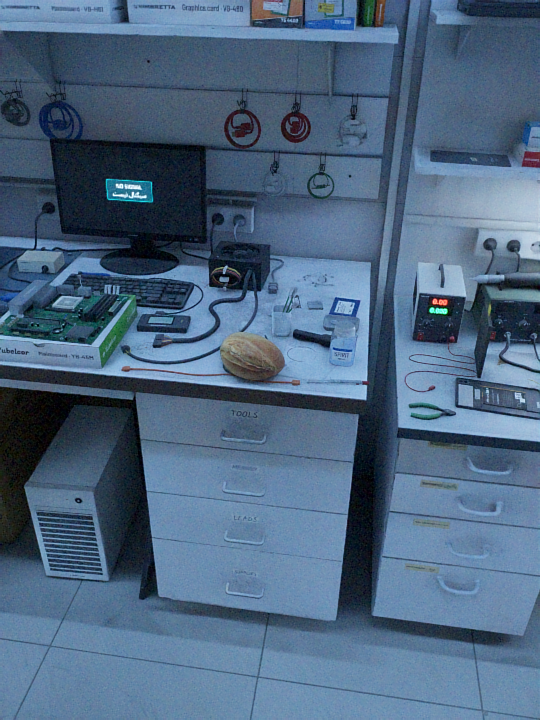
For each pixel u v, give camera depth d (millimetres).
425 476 1529
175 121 1822
